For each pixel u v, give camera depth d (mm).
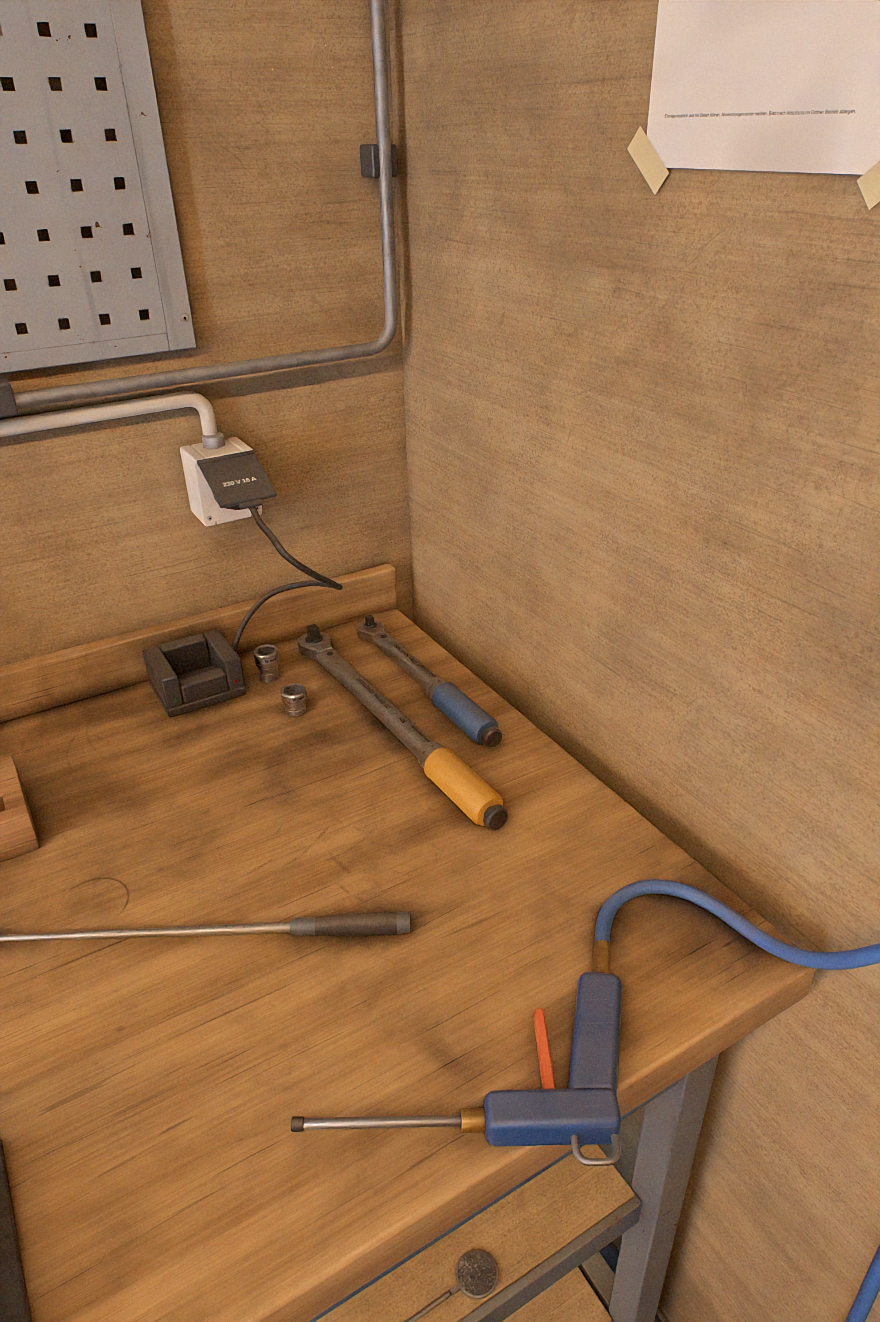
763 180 563
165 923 712
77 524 934
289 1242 507
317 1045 615
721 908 699
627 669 834
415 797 839
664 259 652
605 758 910
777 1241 890
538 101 720
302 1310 495
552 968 667
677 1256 1088
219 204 866
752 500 645
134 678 1015
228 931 691
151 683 1005
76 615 978
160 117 808
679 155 610
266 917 716
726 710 733
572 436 806
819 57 506
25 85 734
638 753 858
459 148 830
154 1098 584
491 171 798
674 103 602
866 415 547
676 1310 1133
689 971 662
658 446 713
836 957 608
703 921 703
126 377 859
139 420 919
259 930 691
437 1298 835
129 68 765
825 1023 737
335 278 958
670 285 654
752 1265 944
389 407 1062
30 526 910
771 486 626
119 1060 608
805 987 674
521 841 785
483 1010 636
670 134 612
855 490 569
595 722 907
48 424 855
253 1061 606
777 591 649
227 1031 626
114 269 829
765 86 540
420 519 1122
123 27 750
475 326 891
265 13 813
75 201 789
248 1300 482
